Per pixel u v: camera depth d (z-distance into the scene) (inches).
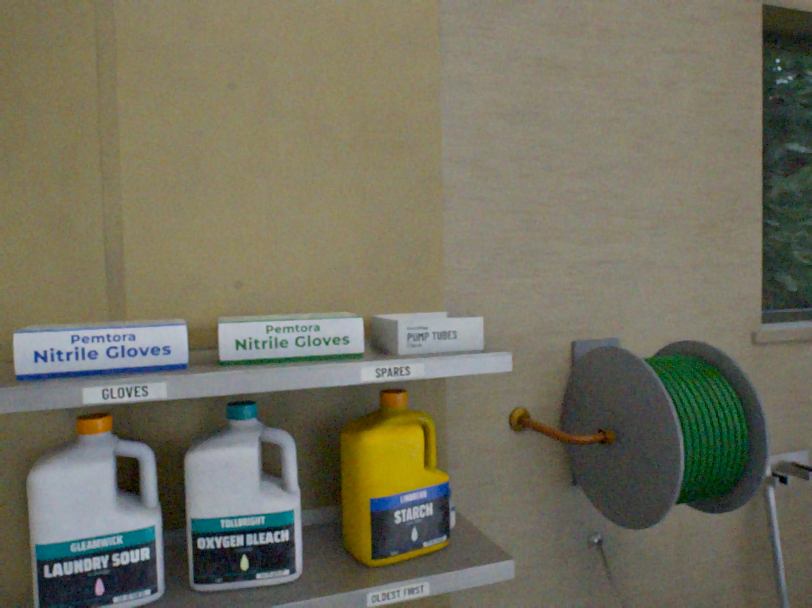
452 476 49.82
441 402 49.03
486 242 50.03
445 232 48.81
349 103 45.66
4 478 39.16
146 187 41.29
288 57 44.06
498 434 51.06
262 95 43.57
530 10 50.57
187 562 40.14
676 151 56.05
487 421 50.68
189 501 35.93
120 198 40.68
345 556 40.54
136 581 34.45
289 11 43.96
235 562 36.17
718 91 57.42
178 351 34.14
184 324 34.26
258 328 35.50
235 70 42.90
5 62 38.31
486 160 49.76
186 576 38.24
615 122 53.73
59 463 33.25
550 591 53.34
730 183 58.31
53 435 40.00
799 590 63.48
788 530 62.60
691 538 58.37
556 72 51.60
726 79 57.68
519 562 52.20
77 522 33.16
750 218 59.30
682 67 55.93
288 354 36.03
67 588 33.07
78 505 33.15
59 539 32.86
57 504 32.77
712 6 56.82
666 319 56.38
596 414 47.59
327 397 45.95
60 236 39.70
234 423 37.38
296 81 44.32
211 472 35.73
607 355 46.07
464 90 48.89
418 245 47.89
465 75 48.87
